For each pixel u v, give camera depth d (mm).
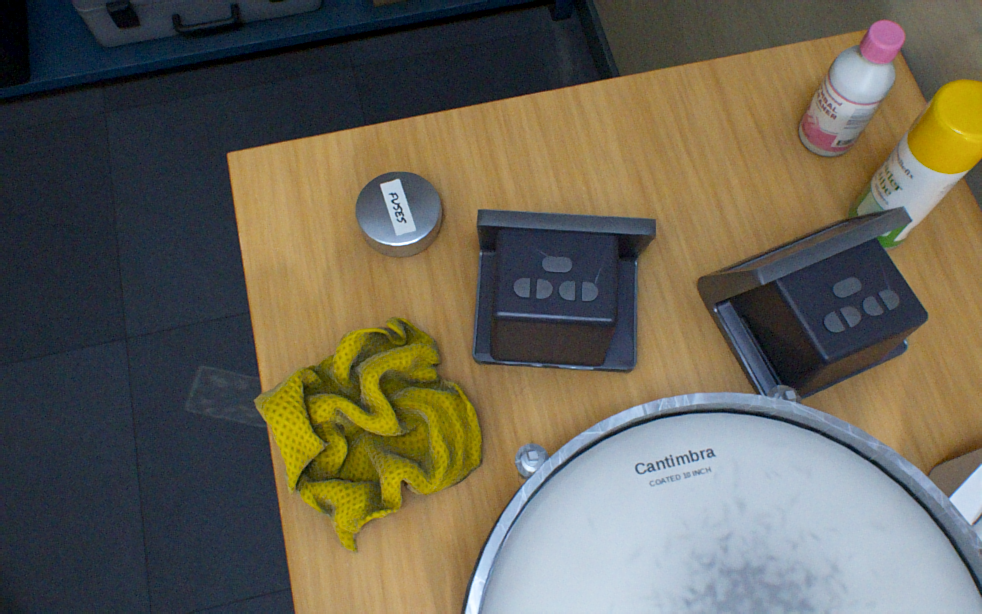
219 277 1719
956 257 752
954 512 470
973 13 758
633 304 720
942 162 632
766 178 779
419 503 668
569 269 636
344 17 1837
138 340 1668
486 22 1961
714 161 785
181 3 1736
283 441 626
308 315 725
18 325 1677
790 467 490
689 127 798
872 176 781
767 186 776
